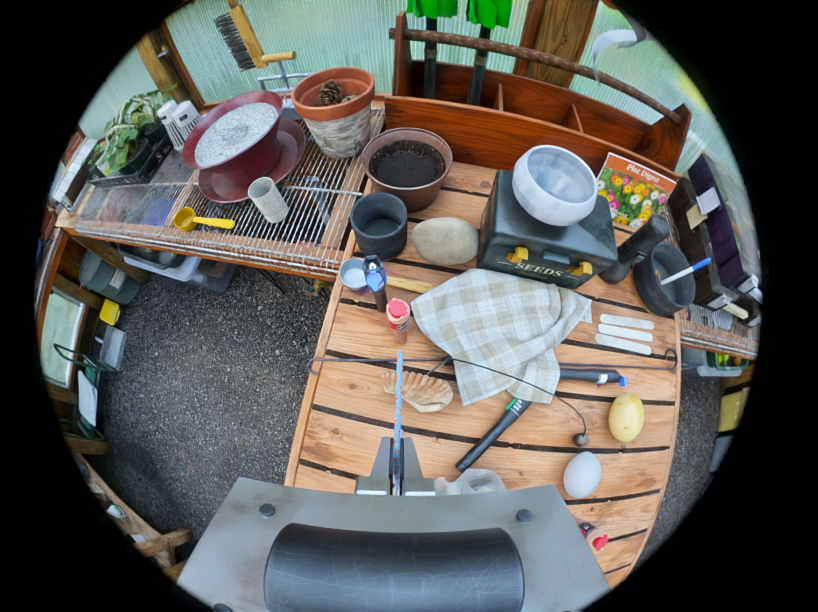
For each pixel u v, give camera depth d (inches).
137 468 41.87
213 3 15.98
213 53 23.35
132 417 45.93
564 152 13.99
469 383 17.77
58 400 35.69
